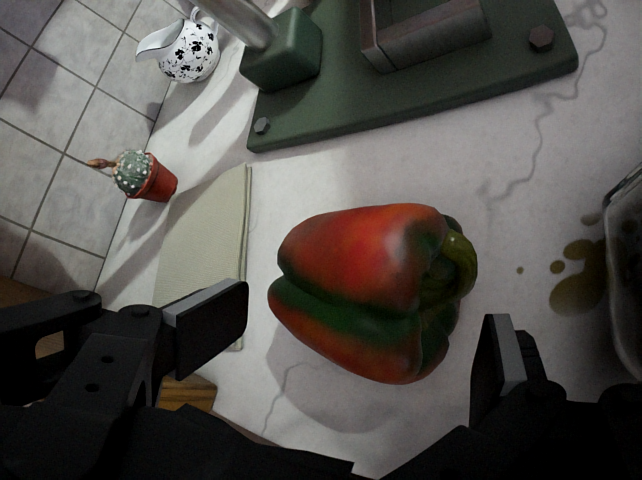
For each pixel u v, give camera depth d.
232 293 0.101
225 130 0.354
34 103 0.407
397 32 0.183
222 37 0.485
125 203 0.442
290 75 0.271
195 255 0.268
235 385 0.176
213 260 0.248
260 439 0.438
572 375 0.053
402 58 0.194
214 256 0.250
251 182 0.281
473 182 0.144
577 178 0.099
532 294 0.092
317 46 0.270
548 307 0.082
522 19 0.145
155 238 0.344
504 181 0.130
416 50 0.185
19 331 0.063
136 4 0.549
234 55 0.428
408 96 0.189
